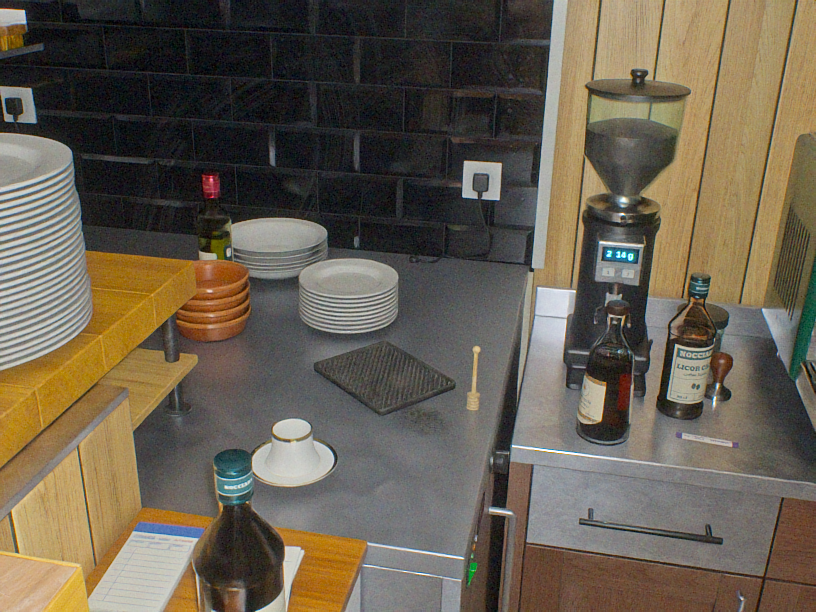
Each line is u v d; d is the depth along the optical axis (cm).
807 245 156.1
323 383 146.9
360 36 189.3
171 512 112.4
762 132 179.7
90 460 99.5
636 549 157.6
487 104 188.9
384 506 116.2
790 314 163.0
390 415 137.8
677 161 185.4
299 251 182.6
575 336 180.1
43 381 96.1
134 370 130.6
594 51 180.4
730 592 157.0
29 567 42.7
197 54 197.7
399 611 112.6
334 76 193.3
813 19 169.8
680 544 155.3
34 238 93.5
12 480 88.3
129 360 133.6
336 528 111.7
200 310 157.1
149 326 119.1
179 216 214.5
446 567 108.1
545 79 184.9
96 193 217.2
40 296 95.9
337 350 158.4
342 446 129.3
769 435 155.6
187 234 216.0
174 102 203.3
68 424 98.3
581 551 160.7
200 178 209.5
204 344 159.5
